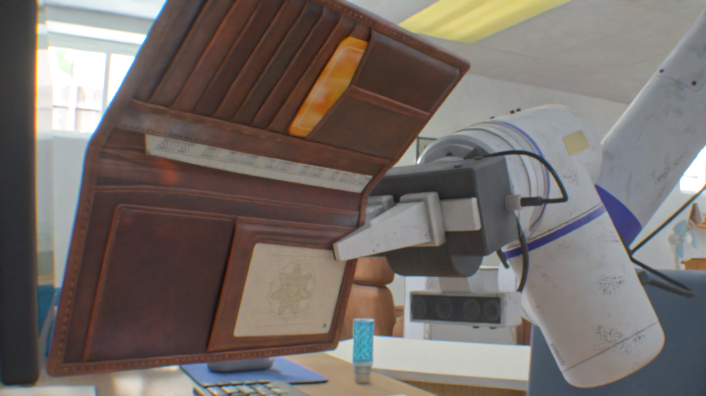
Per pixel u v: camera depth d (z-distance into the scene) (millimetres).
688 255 6638
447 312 528
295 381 1000
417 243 452
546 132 587
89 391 808
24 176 501
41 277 565
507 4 3850
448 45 4669
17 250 495
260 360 1067
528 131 569
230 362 1040
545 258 584
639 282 608
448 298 530
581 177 598
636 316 583
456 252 472
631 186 733
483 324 511
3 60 497
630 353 575
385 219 436
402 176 483
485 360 1750
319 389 969
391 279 3527
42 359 546
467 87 5395
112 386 918
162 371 1048
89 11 3998
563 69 5199
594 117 6081
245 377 1014
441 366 1644
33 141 508
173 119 303
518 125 572
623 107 6279
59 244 3850
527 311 662
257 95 320
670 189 760
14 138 499
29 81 506
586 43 4519
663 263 6443
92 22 4005
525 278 540
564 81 5565
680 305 995
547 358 1212
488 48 4706
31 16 509
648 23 4071
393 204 483
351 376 1079
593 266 579
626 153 743
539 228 580
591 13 3946
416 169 497
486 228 459
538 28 4253
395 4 3892
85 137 4169
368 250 425
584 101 6030
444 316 530
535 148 556
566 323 586
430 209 455
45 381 923
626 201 732
